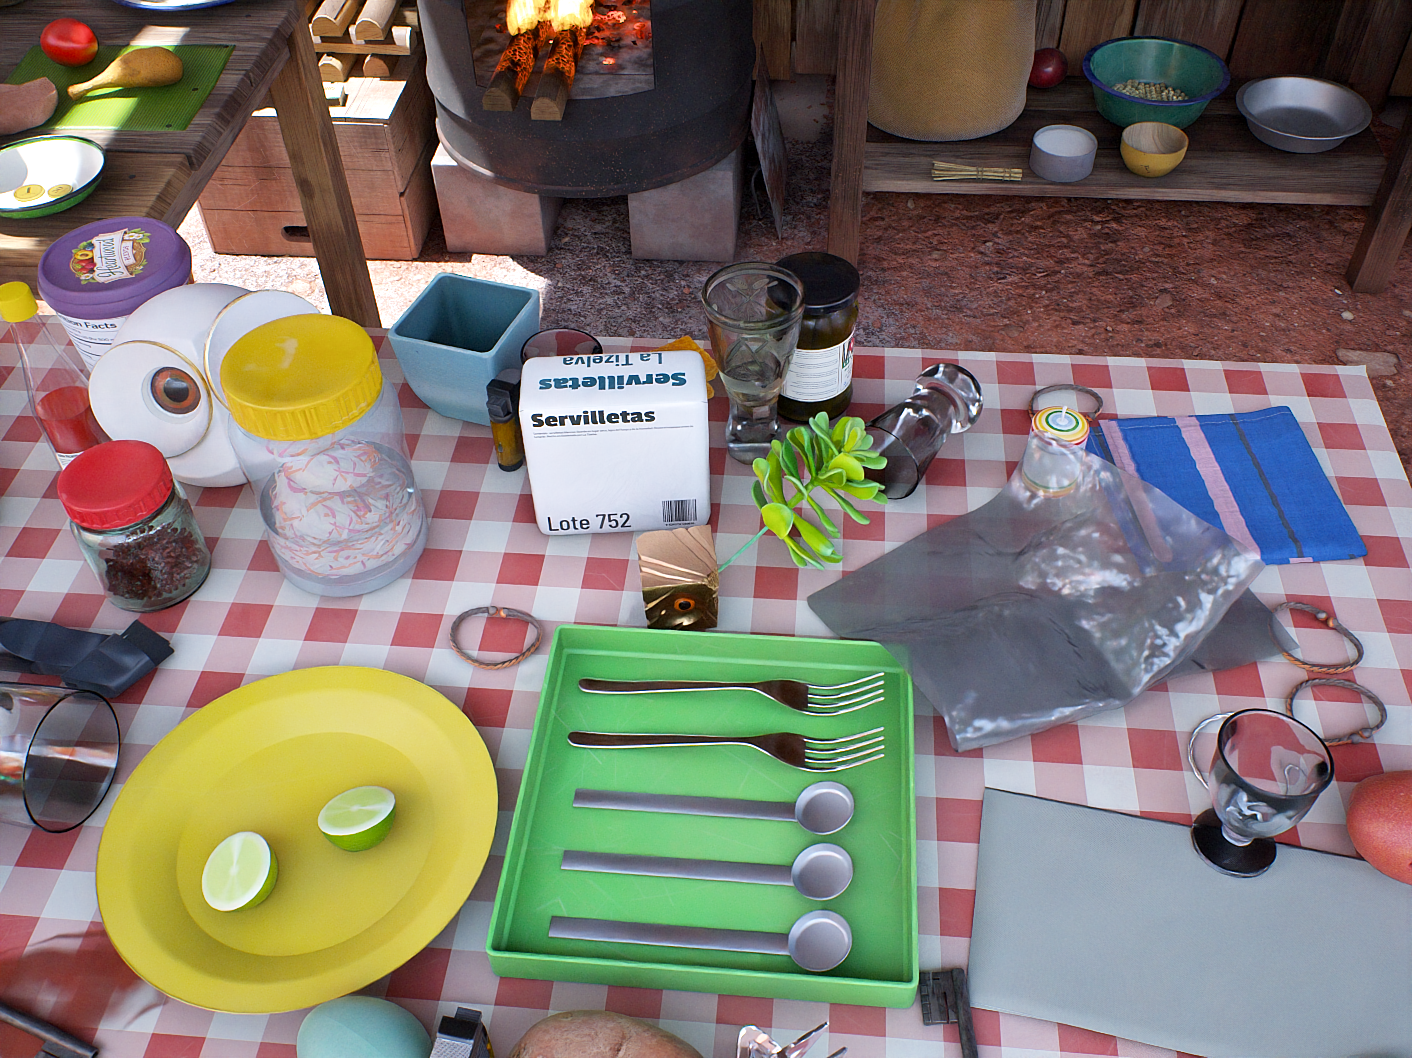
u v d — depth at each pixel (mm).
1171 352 2255
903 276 2426
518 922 748
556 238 2536
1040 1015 705
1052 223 2533
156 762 809
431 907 739
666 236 2436
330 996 703
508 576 936
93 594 934
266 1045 707
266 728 836
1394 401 2155
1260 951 726
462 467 1015
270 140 2340
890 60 2336
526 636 898
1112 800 799
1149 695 852
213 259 2516
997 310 2349
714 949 733
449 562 947
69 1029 715
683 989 718
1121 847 773
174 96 1431
